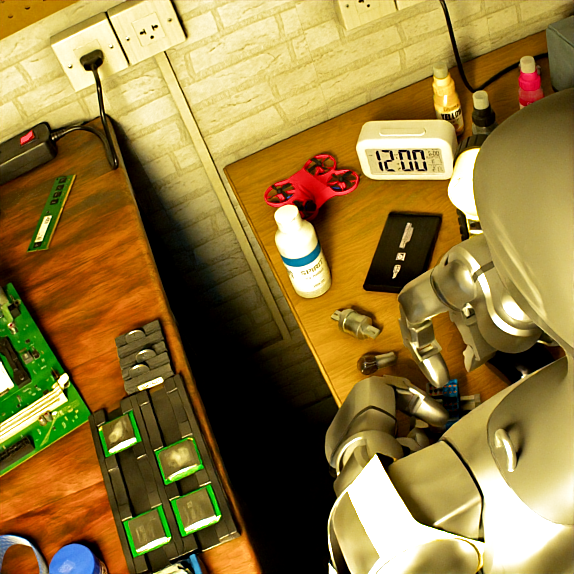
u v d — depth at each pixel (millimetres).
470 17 1255
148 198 1280
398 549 417
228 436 1740
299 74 1226
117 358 818
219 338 1536
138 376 779
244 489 1757
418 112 1238
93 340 845
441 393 854
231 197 1334
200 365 1462
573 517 398
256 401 1694
